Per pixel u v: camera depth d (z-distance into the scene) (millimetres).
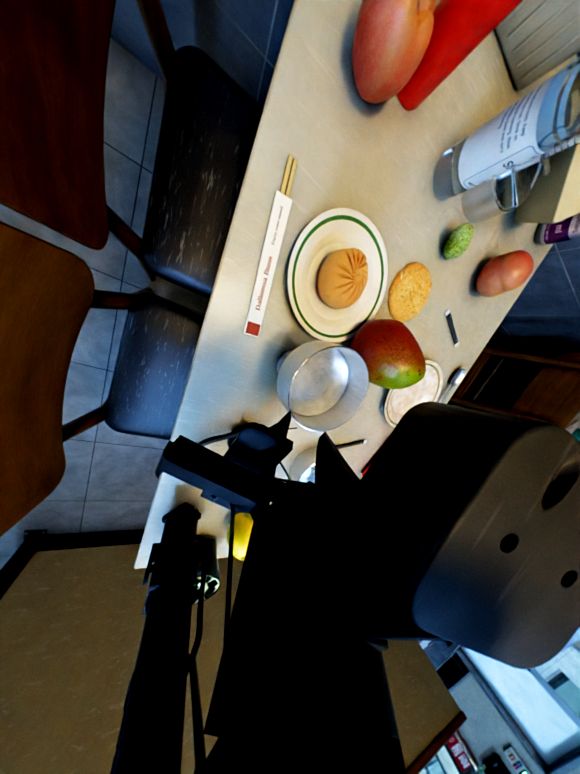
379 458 56
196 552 308
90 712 683
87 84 232
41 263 224
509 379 1206
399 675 1090
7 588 859
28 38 175
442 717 1006
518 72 287
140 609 943
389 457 56
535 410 942
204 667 862
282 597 63
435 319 432
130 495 1137
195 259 471
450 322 443
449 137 298
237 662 56
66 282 264
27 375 281
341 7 212
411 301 378
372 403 467
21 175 183
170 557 291
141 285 798
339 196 279
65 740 629
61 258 240
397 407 499
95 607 896
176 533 342
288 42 208
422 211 329
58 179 218
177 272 472
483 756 1572
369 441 520
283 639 52
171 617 237
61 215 225
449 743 1706
